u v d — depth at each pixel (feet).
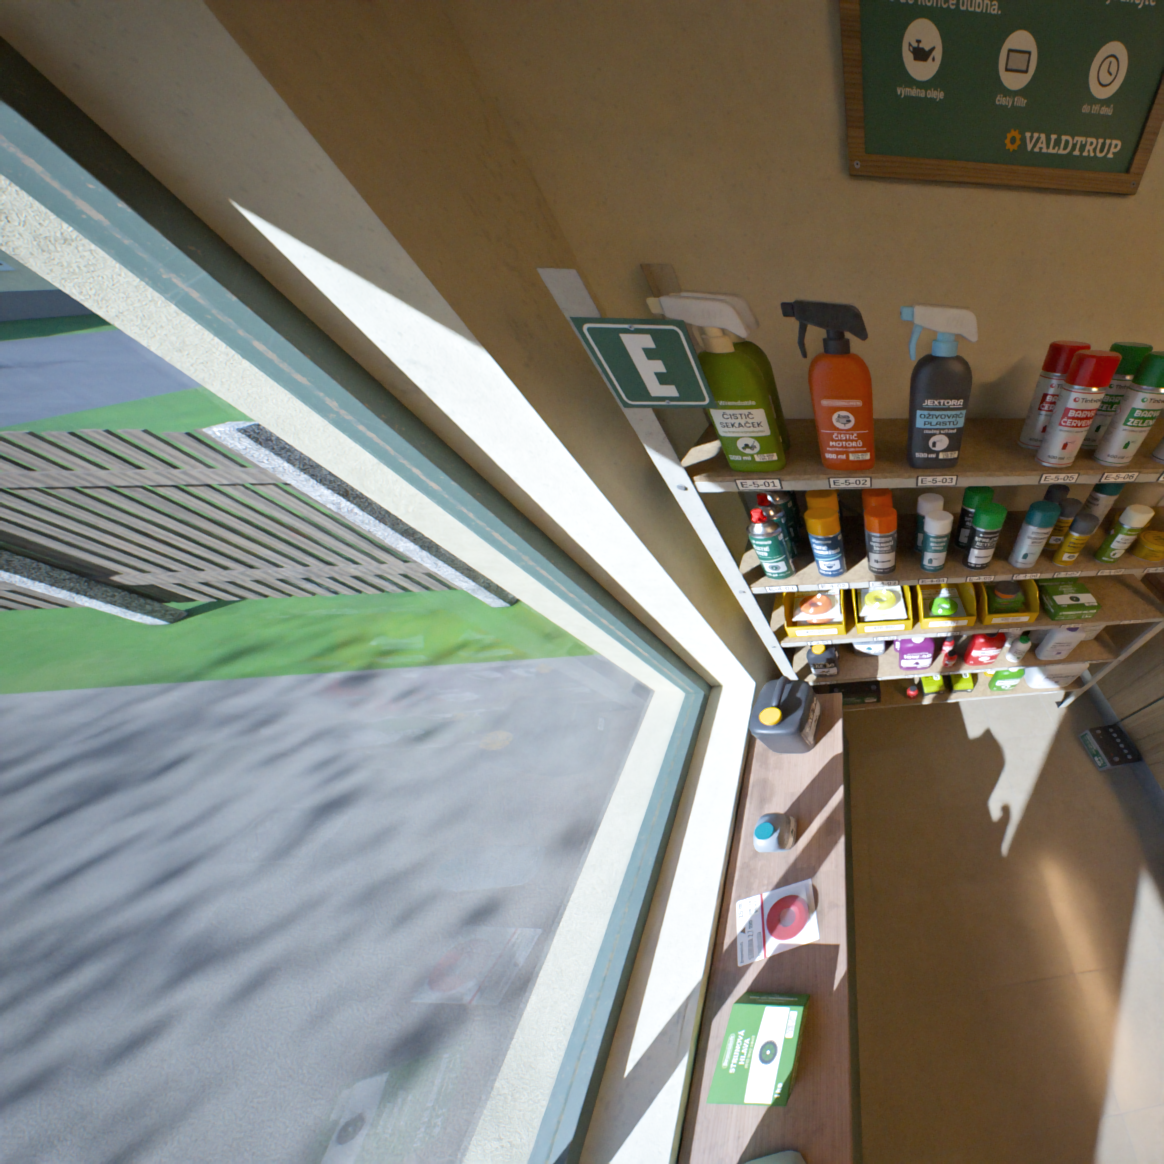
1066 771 5.527
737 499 3.259
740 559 3.896
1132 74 1.604
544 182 1.692
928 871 4.563
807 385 2.538
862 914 4.243
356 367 1.351
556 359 1.707
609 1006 2.242
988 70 1.556
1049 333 2.433
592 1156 1.942
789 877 2.911
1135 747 5.454
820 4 1.410
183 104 0.903
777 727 3.051
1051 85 1.605
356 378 1.349
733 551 3.786
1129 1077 3.450
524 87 1.488
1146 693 5.126
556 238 1.780
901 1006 3.730
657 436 1.701
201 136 0.942
